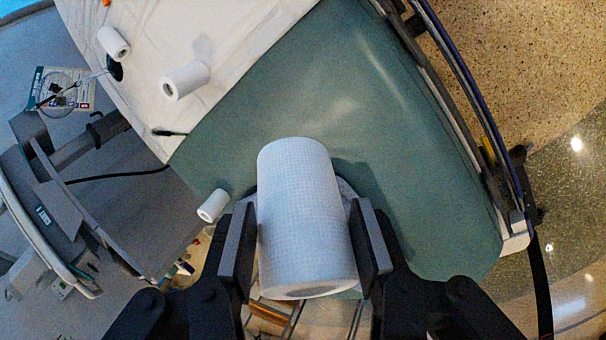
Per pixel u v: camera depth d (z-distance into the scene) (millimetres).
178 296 60
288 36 315
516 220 485
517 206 454
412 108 311
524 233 474
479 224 361
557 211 921
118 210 997
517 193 439
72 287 639
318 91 340
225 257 72
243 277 74
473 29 751
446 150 329
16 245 517
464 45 789
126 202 1046
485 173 433
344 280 85
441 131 329
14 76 751
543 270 571
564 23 592
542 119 782
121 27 421
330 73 320
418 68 398
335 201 111
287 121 386
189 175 594
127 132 1202
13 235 524
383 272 70
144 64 446
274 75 352
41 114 846
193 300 56
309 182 111
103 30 399
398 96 307
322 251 88
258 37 328
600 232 835
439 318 58
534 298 1303
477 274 418
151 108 511
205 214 508
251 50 342
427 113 319
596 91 622
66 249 433
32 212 405
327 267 83
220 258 76
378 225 86
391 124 326
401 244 443
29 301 431
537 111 778
